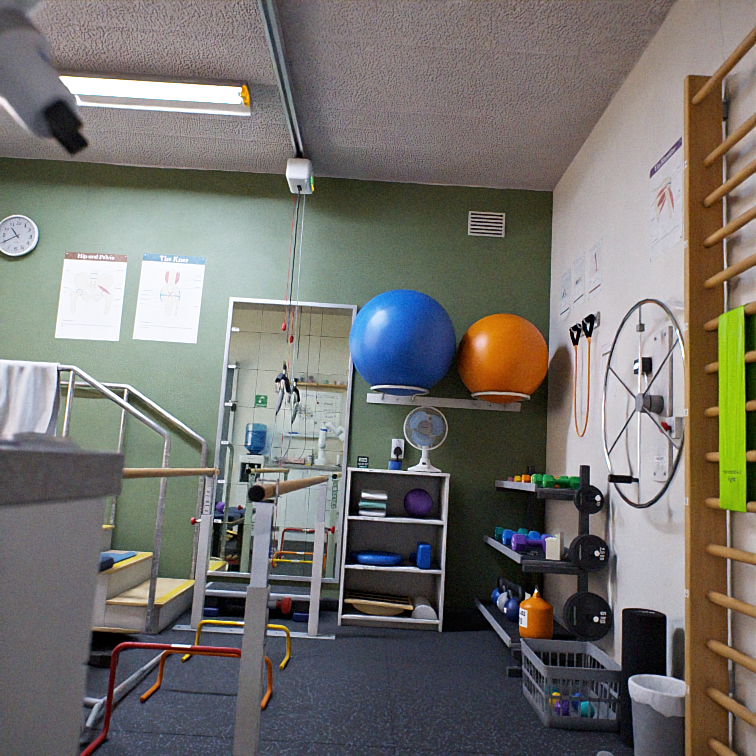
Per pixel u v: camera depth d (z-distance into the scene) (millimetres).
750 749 1889
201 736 2160
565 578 3722
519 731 2370
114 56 3326
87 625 569
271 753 2066
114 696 2365
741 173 1962
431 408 4074
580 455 3590
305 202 4516
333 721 2356
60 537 505
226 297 4420
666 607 2465
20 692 459
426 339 3725
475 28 2949
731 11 2257
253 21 2993
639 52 3042
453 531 4224
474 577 4186
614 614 2967
